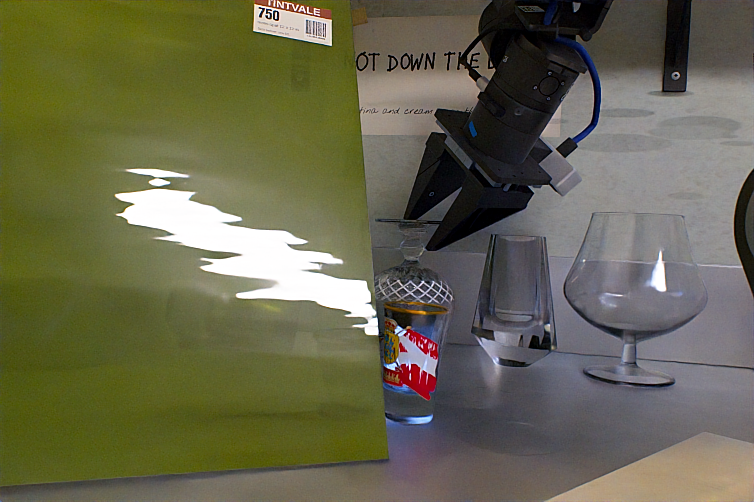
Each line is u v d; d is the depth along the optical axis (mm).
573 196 710
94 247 341
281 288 366
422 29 742
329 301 373
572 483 334
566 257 699
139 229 352
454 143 597
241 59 408
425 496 309
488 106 564
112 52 382
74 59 373
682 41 662
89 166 355
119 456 312
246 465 329
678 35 671
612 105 700
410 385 413
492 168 567
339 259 384
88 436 311
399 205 752
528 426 429
